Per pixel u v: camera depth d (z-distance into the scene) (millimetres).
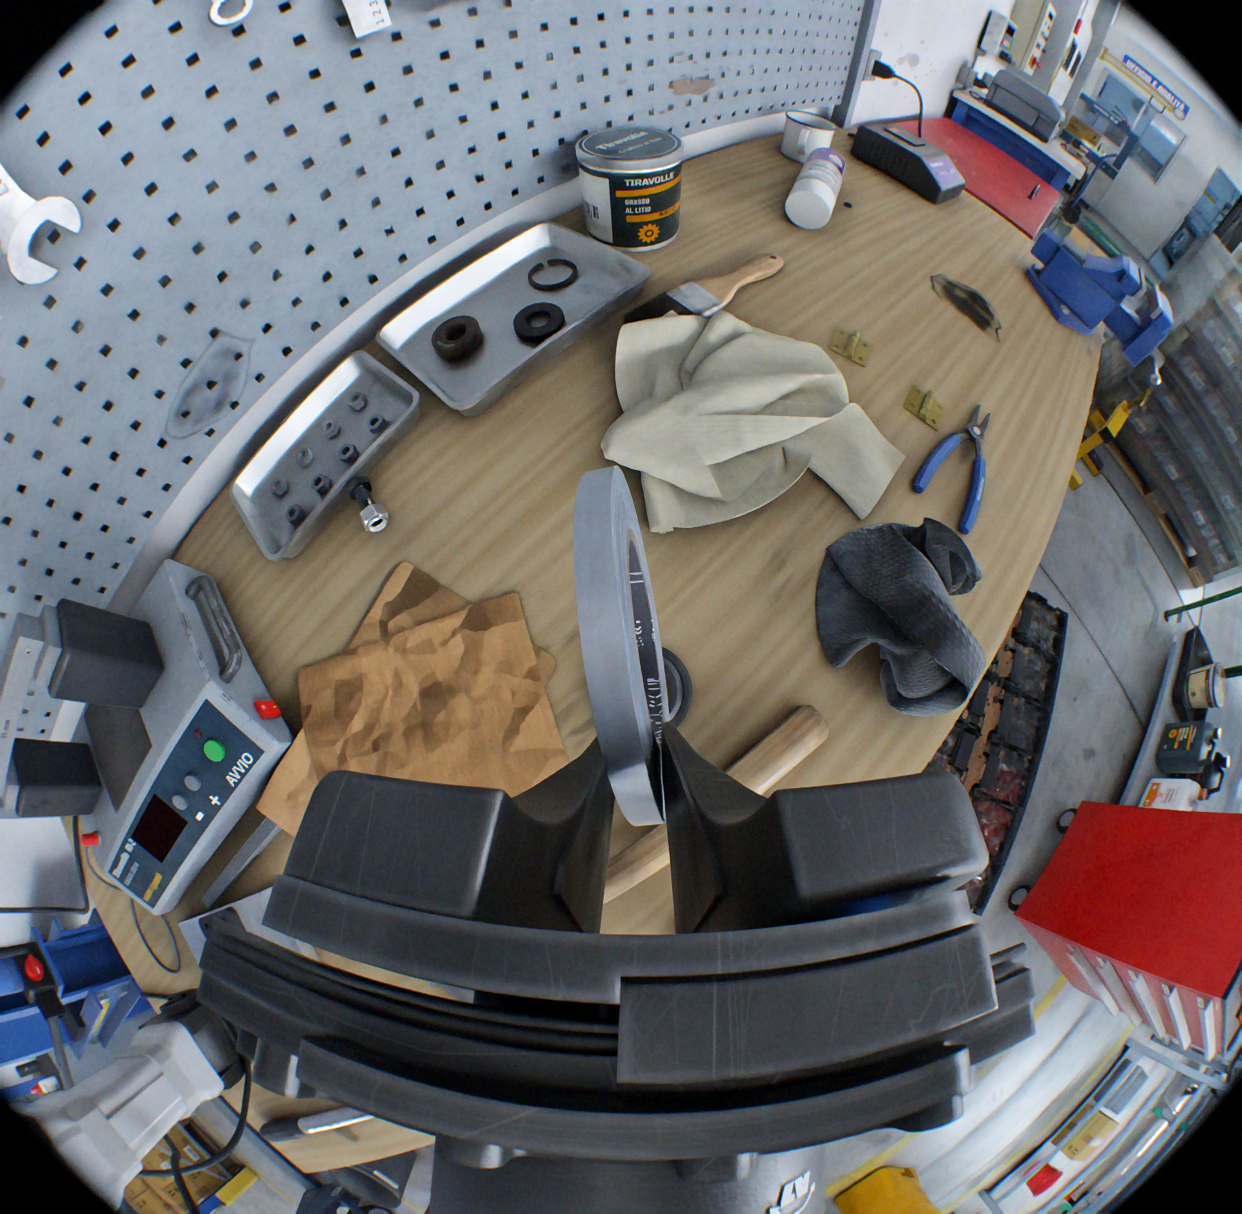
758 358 372
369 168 256
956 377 388
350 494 368
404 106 221
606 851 115
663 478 352
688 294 402
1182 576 1123
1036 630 1023
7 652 135
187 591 306
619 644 105
